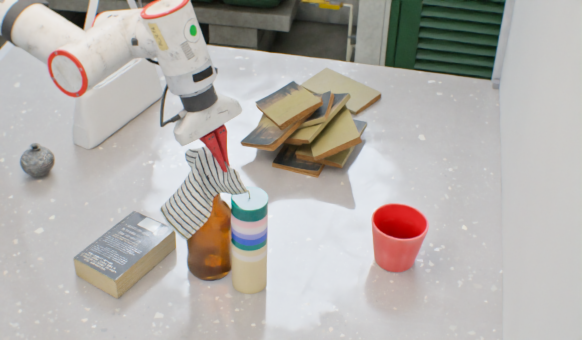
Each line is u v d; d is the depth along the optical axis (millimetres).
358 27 3305
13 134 1940
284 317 1516
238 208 1447
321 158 1815
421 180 1850
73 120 1889
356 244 1678
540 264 1219
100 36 1294
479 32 3234
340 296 1562
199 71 1321
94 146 1902
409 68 3377
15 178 1809
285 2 3695
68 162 1861
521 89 1712
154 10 1293
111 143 1923
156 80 2040
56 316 1494
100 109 1884
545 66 1425
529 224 1377
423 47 3313
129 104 1967
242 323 1501
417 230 1627
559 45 1305
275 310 1529
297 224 1721
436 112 2070
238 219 1461
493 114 2072
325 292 1569
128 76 1941
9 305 1509
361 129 1944
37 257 1614
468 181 1852
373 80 2180
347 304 1546
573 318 948
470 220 1747
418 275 1612
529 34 1688
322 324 1505
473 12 3219
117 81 1912
